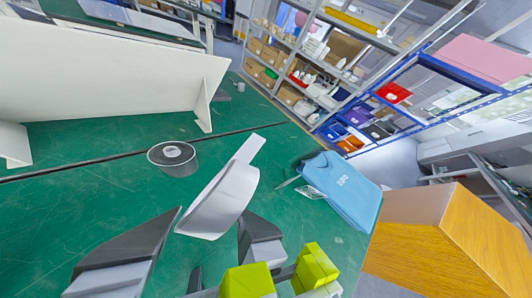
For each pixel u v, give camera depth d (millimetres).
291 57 1770
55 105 254
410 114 1290
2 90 191
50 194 234
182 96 359
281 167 476
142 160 325
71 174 262
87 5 767
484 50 882
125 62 201
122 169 298
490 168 1896
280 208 371
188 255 246
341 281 307
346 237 385
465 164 2538
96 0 860
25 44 143
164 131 401
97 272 53
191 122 463
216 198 103
